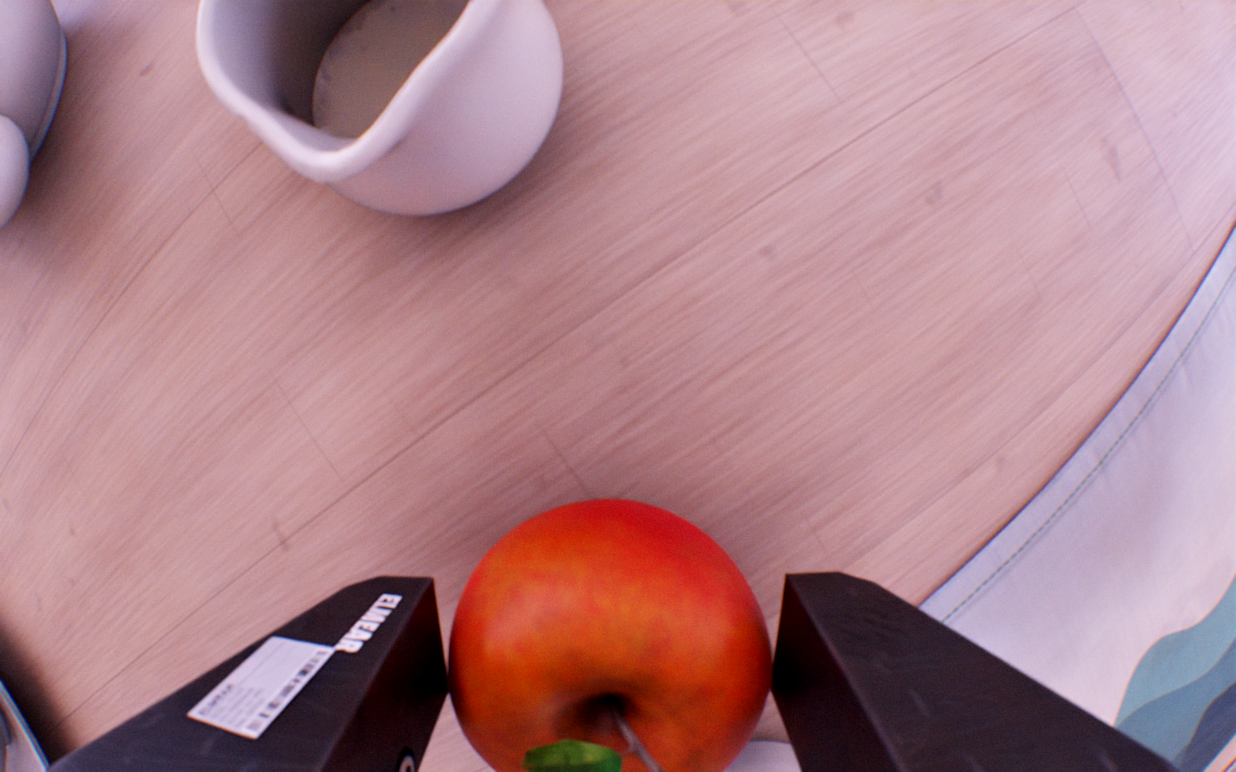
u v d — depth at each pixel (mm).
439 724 143
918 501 127
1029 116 110
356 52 97
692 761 79
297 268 125
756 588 132
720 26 112
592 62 115
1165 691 131
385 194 89
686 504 130
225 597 141
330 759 51
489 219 122
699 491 129
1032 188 113
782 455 127
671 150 118
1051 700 50
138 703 151
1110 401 120
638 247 122
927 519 128
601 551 87
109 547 141
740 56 113
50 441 137
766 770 123
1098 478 121
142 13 115
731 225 120
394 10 95
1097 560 124
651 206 120
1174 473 119
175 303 128
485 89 74
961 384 122
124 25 116
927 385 123
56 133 122
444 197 93
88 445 136
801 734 76
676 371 125
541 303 124
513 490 131
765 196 118
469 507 132
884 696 58
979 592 127
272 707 58
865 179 116
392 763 68
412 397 129
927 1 107
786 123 115
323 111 99
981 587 127
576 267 123
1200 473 118
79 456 137
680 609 81
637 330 124
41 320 131
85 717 156
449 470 131
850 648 68
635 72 115
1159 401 116
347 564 136
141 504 138
